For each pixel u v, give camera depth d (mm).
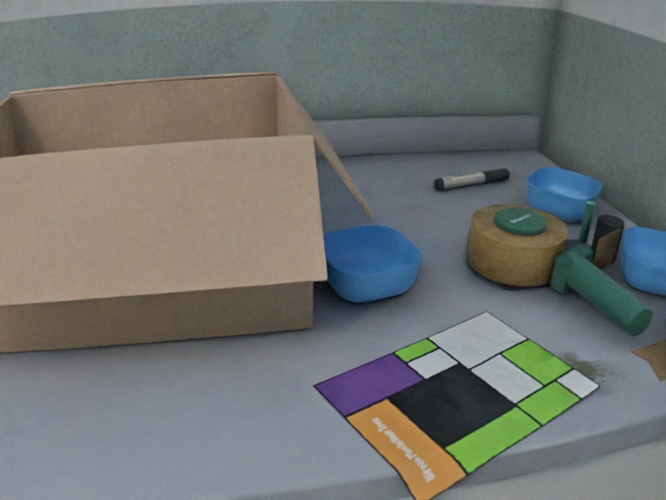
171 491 416
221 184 486
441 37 990
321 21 941
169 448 453
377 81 1005
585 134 973
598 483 542
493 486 503
